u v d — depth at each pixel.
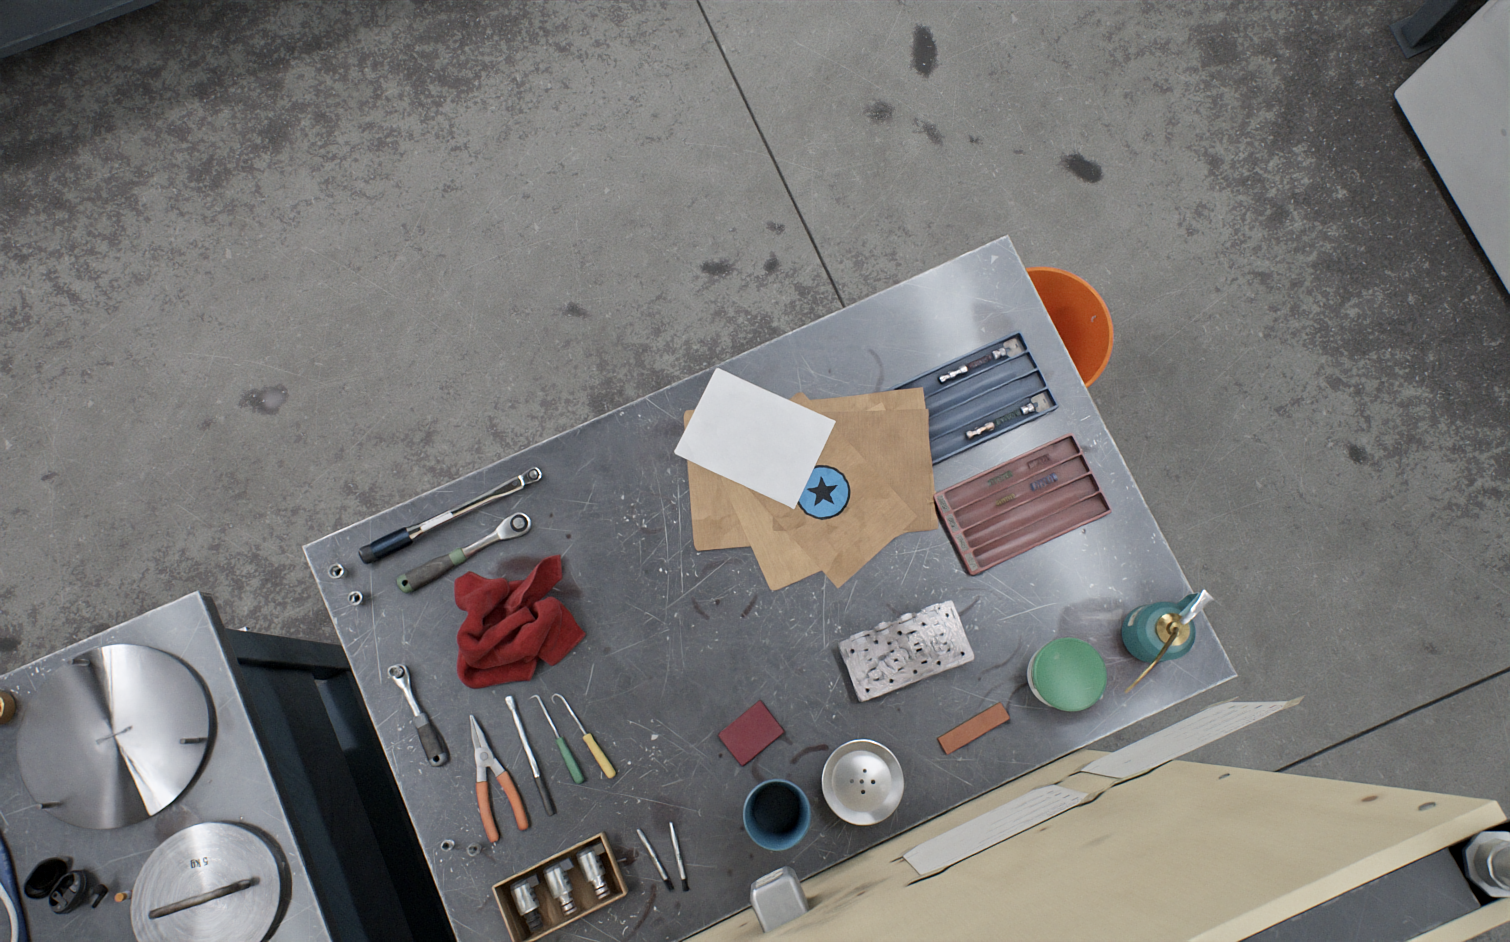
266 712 2.205
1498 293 3.014
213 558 2.918
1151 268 3.025
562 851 1.939
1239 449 2.957
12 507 2.936
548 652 1.981
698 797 1.977
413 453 2.955
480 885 1.958
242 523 2.930
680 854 1.958
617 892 1.953
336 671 2.650
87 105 3.083
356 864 2.308
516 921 1.947
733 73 3.104
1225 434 2.963
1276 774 1.236
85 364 2.987
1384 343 2.996
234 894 1.934
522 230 3.039
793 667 2.008
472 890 1.957
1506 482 2.946
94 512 2.934
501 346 2.995
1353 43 3.110
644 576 2.030
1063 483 2.036
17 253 3.027
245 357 2.990
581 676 2.005
